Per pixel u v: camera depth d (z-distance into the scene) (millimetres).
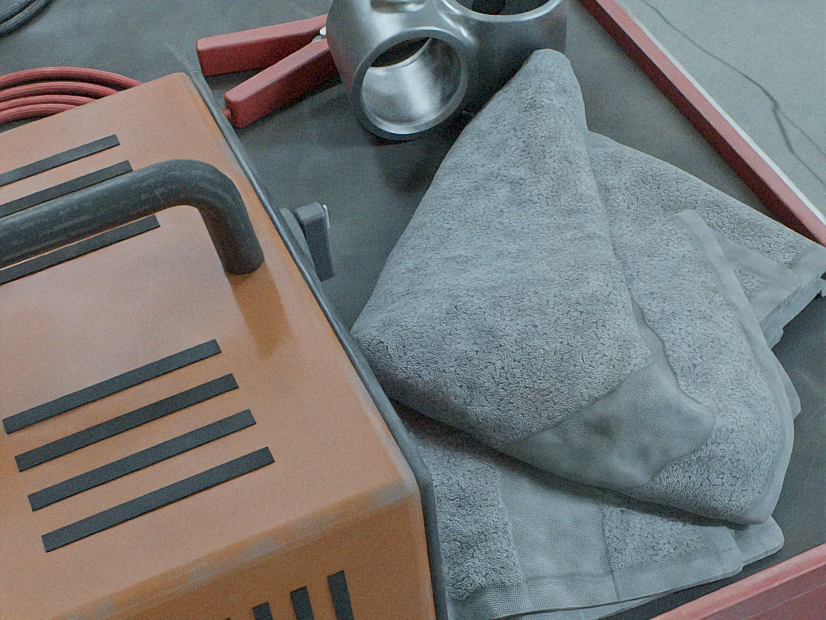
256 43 742
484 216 615
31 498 421
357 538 416
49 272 479
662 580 530
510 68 683
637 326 556
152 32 785
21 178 510
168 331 457
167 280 471
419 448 551
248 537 405
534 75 656
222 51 743
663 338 551
